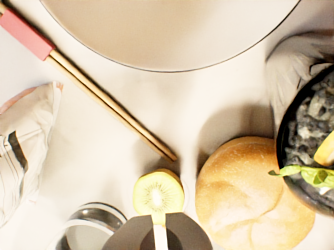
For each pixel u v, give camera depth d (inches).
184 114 13.20
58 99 13.54
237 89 12.62
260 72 12.31
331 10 11.33
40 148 12.72
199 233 8.56
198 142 13.56
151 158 14.04
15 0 12.36
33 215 15.77
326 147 5.73
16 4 12.40
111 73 12.94
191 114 13.17
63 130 14.03
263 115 12.87
